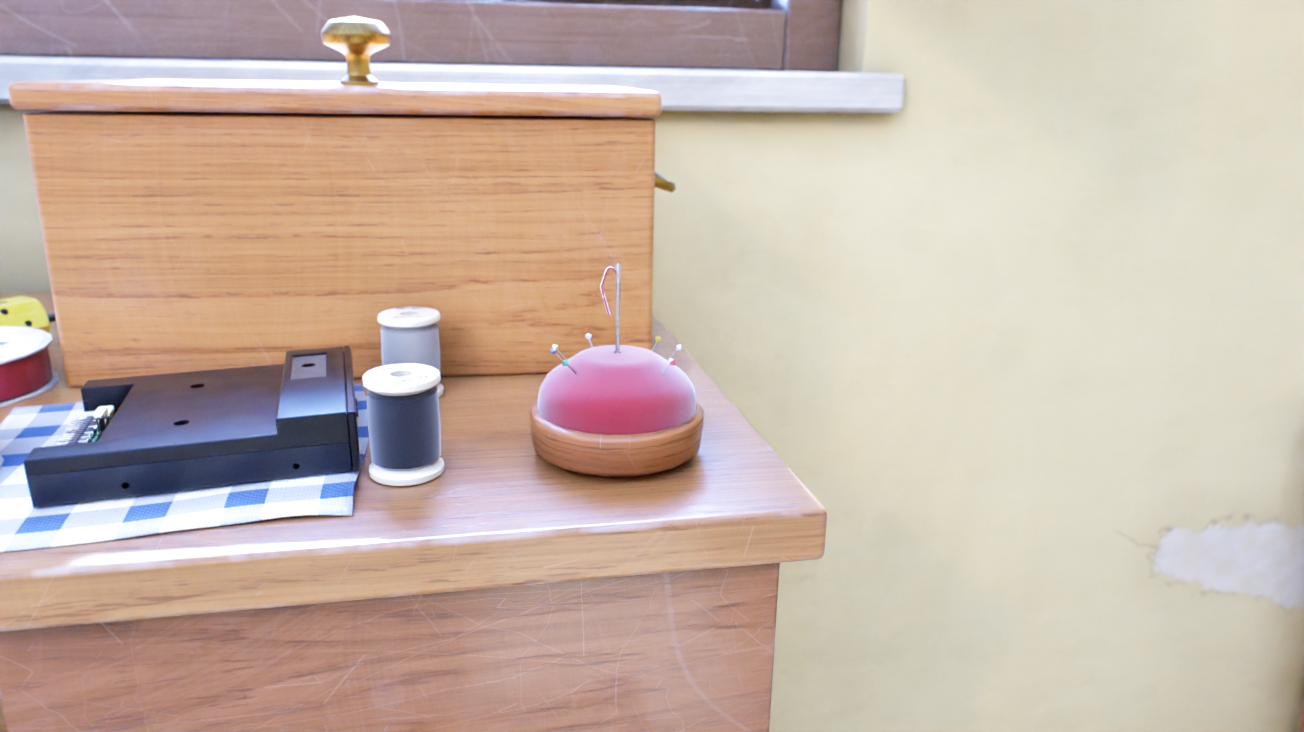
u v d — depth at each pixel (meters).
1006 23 0.798
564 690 0.378
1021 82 0.815
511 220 0.495
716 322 0.821
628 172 0.497
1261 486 0.994
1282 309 0.936
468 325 0.507
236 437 0.366
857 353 0.856
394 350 0.466
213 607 0.327
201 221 0.472
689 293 0.808
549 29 0.774
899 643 0.957
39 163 0.454
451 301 0.502
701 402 0.482
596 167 0.494
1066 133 0.837
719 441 0.431
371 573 0.335
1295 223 0.911
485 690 0.371
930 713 0.990
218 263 0.479
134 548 0.327
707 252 0.801
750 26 0.805
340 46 0.476
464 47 0.765
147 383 0.431
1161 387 0.933
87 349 0.481
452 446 0.420
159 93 0.448
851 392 0.866
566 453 0.384
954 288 0.857
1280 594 1.042
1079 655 1.009
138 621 0.335
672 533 0.354
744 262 0.810
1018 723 1.018
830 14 0.816
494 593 0.360
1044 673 1.006
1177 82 0.845
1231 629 1.042
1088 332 0.899
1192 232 0.891
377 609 0.352
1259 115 0.871
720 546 0.360
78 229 0.465
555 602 0.366
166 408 0.399
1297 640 1.067
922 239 0.838
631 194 0.501
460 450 0.416
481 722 0.374
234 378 0.438
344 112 0.464
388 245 0.489
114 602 0.319
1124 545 0.979
